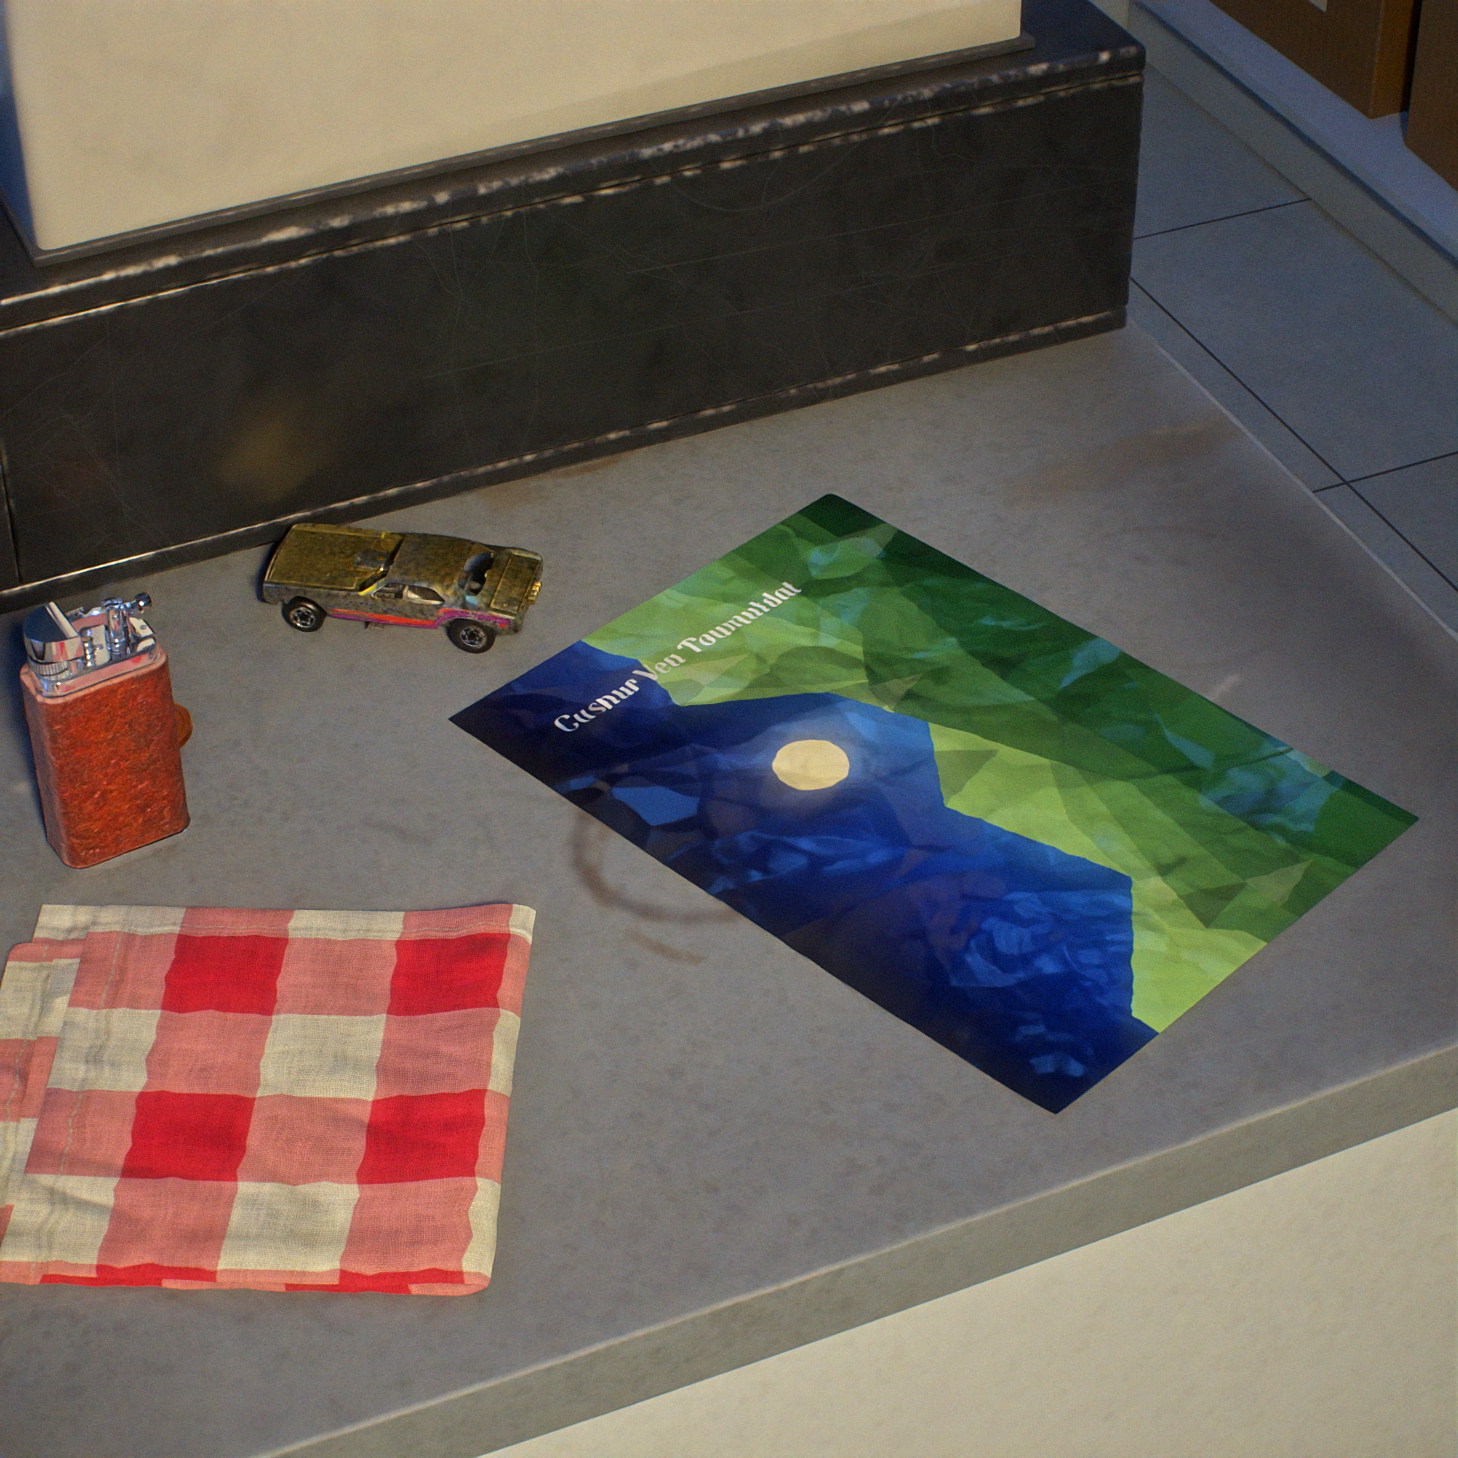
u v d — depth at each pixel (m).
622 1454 0.736
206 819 0.838
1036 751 0.858
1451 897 0.814
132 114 0.835
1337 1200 0.798
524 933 0.795
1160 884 0.817
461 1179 0.729
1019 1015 0.781
